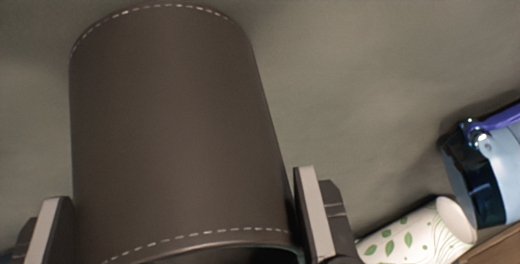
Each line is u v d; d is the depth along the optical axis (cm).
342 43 23.6
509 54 28.0
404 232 47.6
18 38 18.7
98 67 17.6
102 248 14.6
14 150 25.1
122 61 17.2
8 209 30.3
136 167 15.2
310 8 21.0
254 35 21.7
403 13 22.7
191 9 18.7
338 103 28.4
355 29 22.9
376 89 28.0
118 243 14.3
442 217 46.5
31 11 17.8
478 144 30.8
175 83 16.6
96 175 15.8
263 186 16.0
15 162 26.0
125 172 15.2
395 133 33.5
